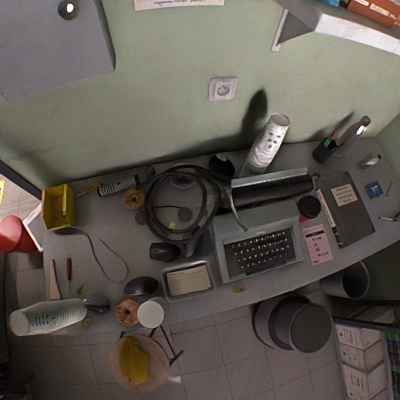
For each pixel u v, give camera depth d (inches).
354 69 19.70
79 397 39.59
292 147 34.48
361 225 28.08
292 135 33.01
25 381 35.87
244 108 25.04
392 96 24.91
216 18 13.53
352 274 48.61
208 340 47.84
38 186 29.75
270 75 20.32
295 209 25.40
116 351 31.66
